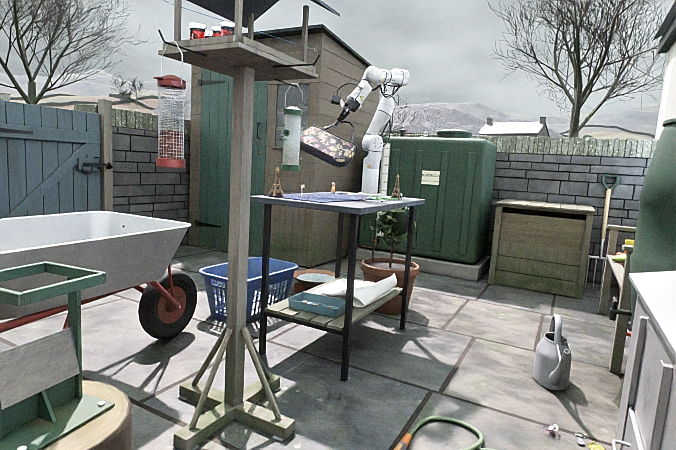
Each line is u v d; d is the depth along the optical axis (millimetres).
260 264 2942
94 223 2074
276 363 2002
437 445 1473
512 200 3959
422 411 1676
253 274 2919
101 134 3569
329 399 1722
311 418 1586
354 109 2227
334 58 3806
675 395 852
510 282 3628
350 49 3938
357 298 2129
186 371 1877
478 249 3848
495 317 2833
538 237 3498
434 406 1716
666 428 884
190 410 1591
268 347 2169
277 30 3698
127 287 1685
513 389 1892
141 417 1530
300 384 1825
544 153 4032
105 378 1779
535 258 3520
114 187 3787
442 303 3065
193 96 4341
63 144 3315
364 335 2397
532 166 4088
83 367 1858
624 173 3745
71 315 1002
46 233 1875
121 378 1786
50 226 1895
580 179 3907
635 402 1215
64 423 928
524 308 3063
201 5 1503
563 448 1499
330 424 1556
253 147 4037
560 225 3415
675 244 1529
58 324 2296
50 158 3244
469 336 2481
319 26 3504
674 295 1103
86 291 1520
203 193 4390
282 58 1346
